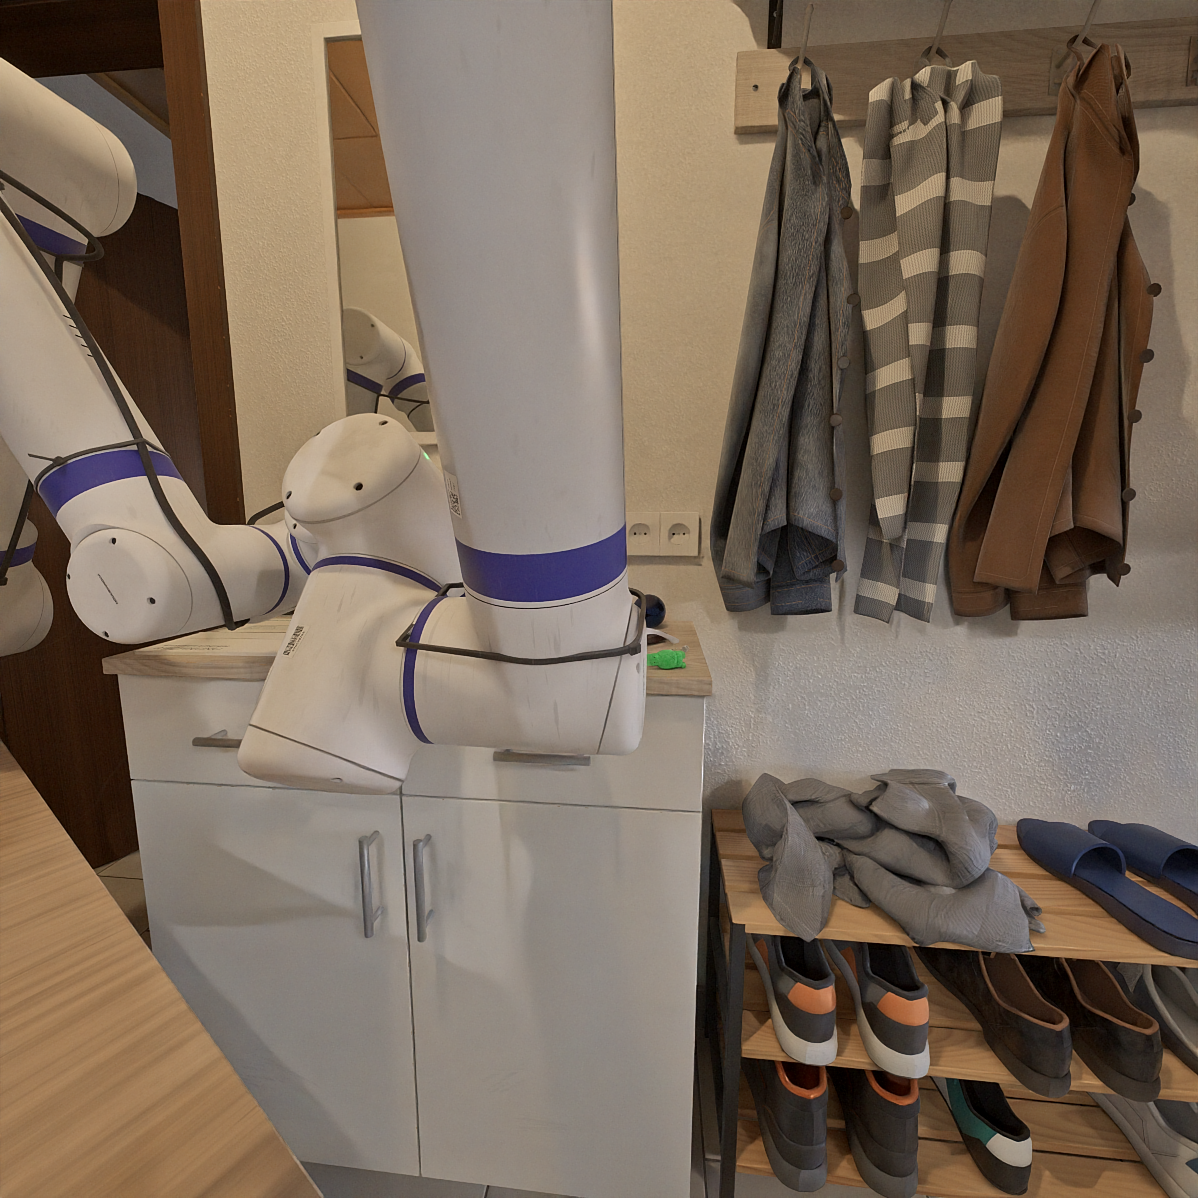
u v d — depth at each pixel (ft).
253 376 3.295
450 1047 2.455
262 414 3.323
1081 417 2.328
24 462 1.450
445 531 1.308
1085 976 2.679
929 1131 2.731
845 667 3.183
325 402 3.273
